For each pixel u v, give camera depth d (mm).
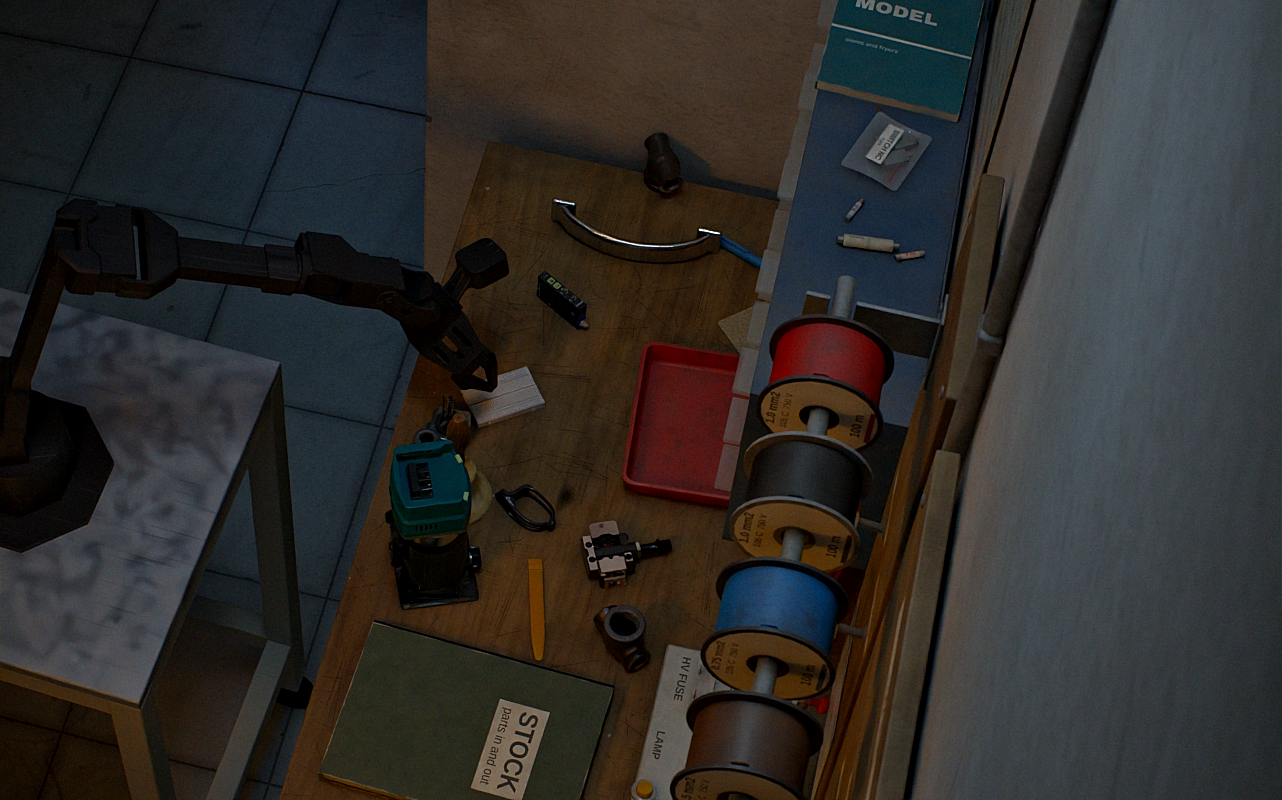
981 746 1252
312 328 4014
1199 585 746
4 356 2726
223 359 2948
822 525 1852
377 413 3934
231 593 3733
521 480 2822
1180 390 864
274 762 3585
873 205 2429
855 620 2352
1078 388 1172
